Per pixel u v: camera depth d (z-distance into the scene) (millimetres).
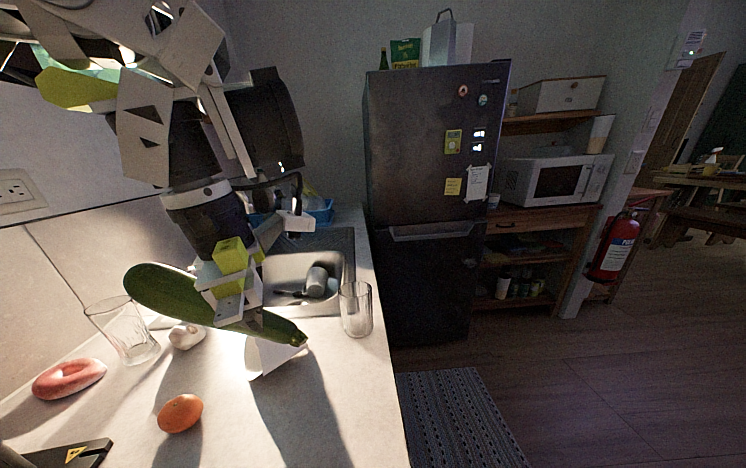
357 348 480
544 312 2011
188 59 166
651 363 1502
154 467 314
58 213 532
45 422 382
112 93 171
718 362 1476
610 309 1989
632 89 1327
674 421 1196
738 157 2857
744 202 2698
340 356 464
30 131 496
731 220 2284
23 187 472
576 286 1783
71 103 167
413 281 1454
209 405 389
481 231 1330
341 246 1007
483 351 1680
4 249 439
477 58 1521
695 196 2856
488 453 1118
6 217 453
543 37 1488
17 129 477
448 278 1456
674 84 1226
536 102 1456
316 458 310
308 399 386
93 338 566
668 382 1382
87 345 545
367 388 397
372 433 333
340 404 375
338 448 319
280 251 1003
